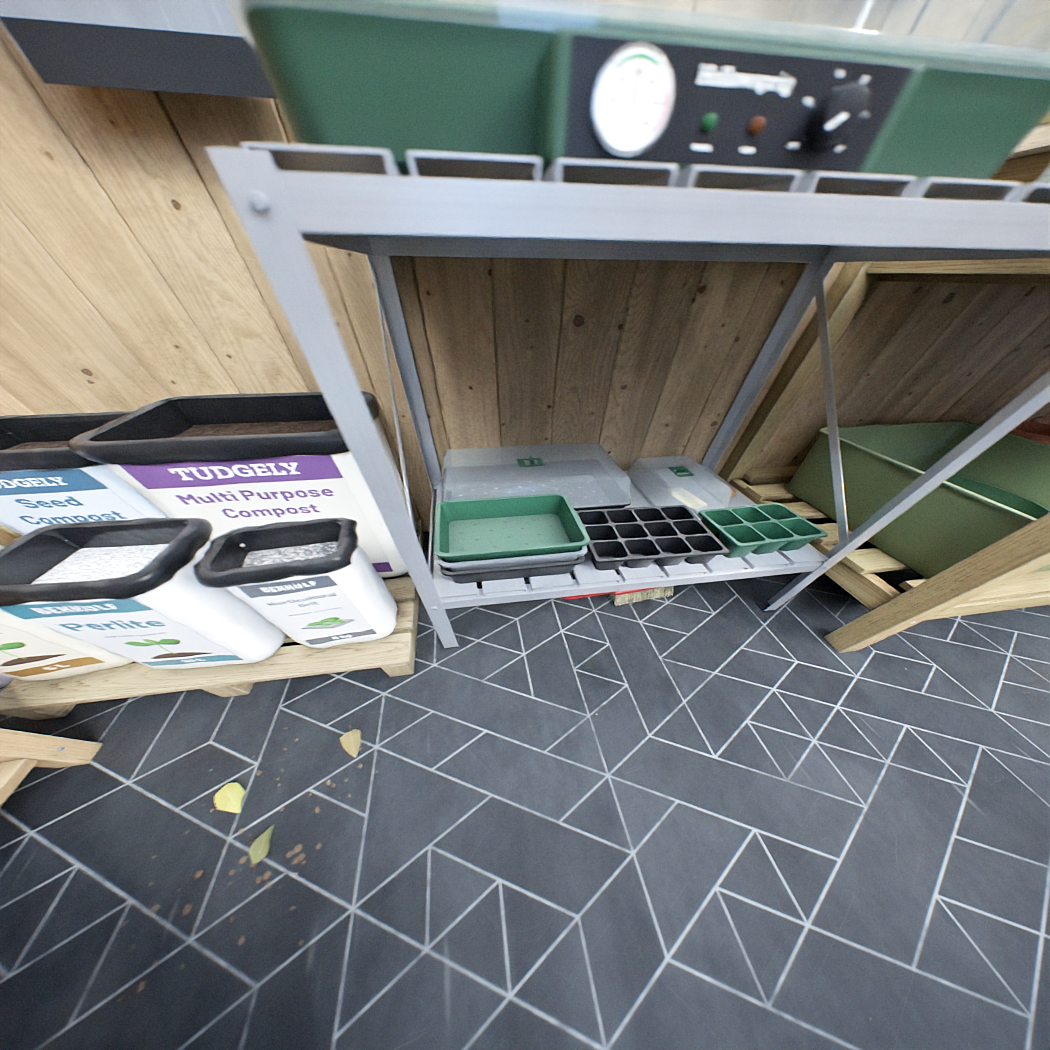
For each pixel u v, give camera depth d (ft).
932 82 0.760
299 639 1.986
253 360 2.098
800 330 2.416
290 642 2.509
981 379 2.985
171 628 1.622
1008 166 1.485
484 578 1.995
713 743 1.996
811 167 0.772
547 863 1.585
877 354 2.655
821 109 0.689
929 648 2.519
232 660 1.969
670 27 0.660
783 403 2.716
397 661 2.121
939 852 1.628
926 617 2.043
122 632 1.604
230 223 1.630
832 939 1.411
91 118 1.353
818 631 2.630
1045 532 1.499
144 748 1.948
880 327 2.481
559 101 0.652
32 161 1.413
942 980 1.332
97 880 1.527
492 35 0.639
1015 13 1.395
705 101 0.675
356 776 1.850
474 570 1.883
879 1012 1.273
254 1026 1.237
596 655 2.448
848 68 0.666
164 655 1.830
